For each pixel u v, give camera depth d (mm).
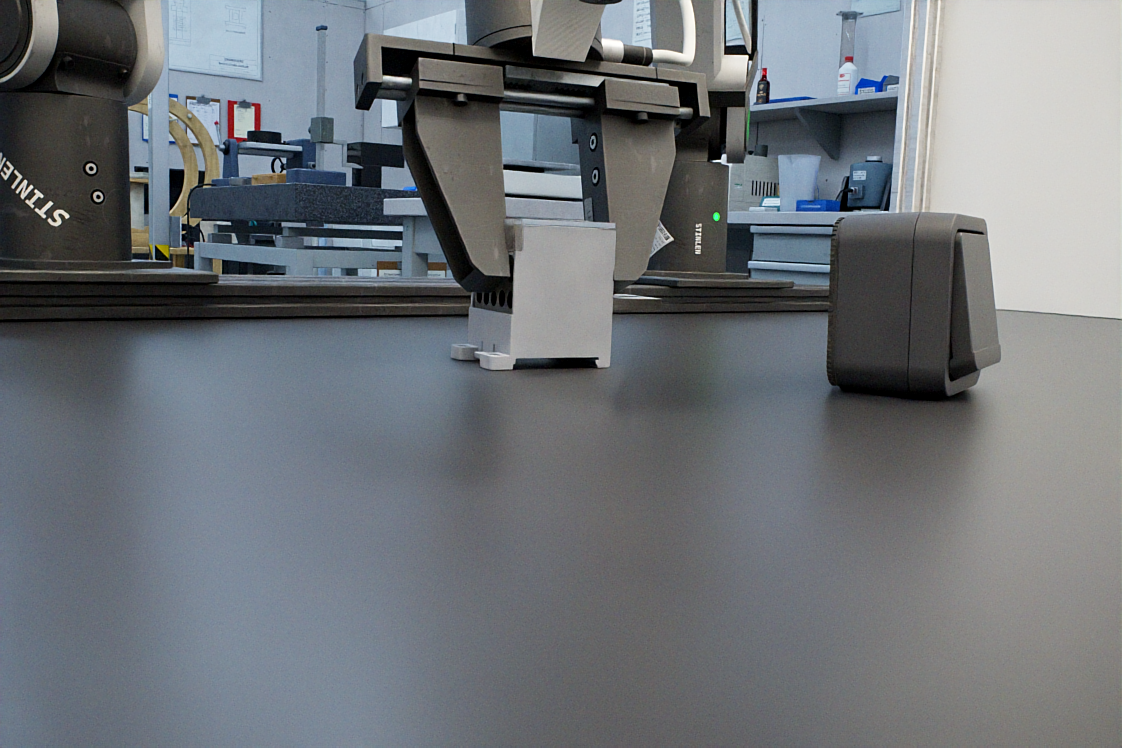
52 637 130
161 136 3941
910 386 374
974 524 203
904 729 114
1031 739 113
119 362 391
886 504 216
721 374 428
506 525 189
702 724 113
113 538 172
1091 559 182
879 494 225
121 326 530
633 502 210
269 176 3095
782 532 192
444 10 6827
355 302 646
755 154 4519
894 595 159
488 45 427
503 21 424
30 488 202
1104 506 222
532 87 440
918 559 178
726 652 134
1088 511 217
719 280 812
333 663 125
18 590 146
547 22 412
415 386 359
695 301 818
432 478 224
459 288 685
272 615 140
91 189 564
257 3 7246
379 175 3275
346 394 335
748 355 509
